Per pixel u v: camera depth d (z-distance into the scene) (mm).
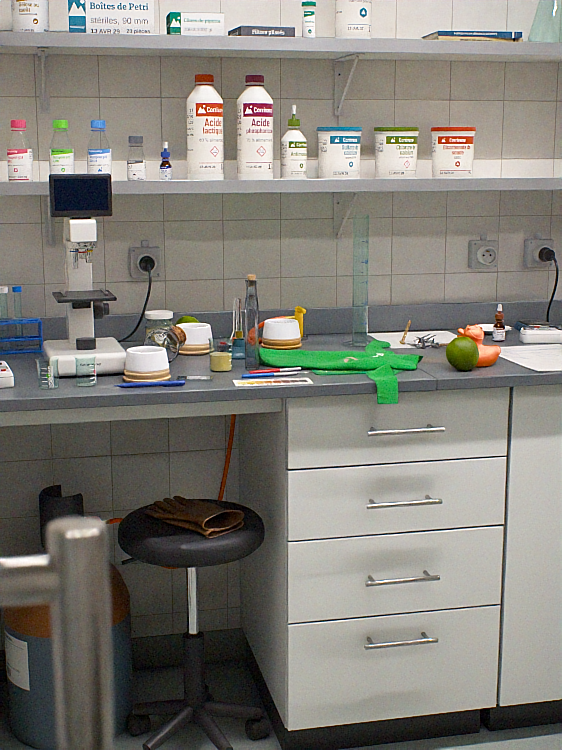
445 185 2612
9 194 2404
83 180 2265
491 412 2360
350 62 2729
